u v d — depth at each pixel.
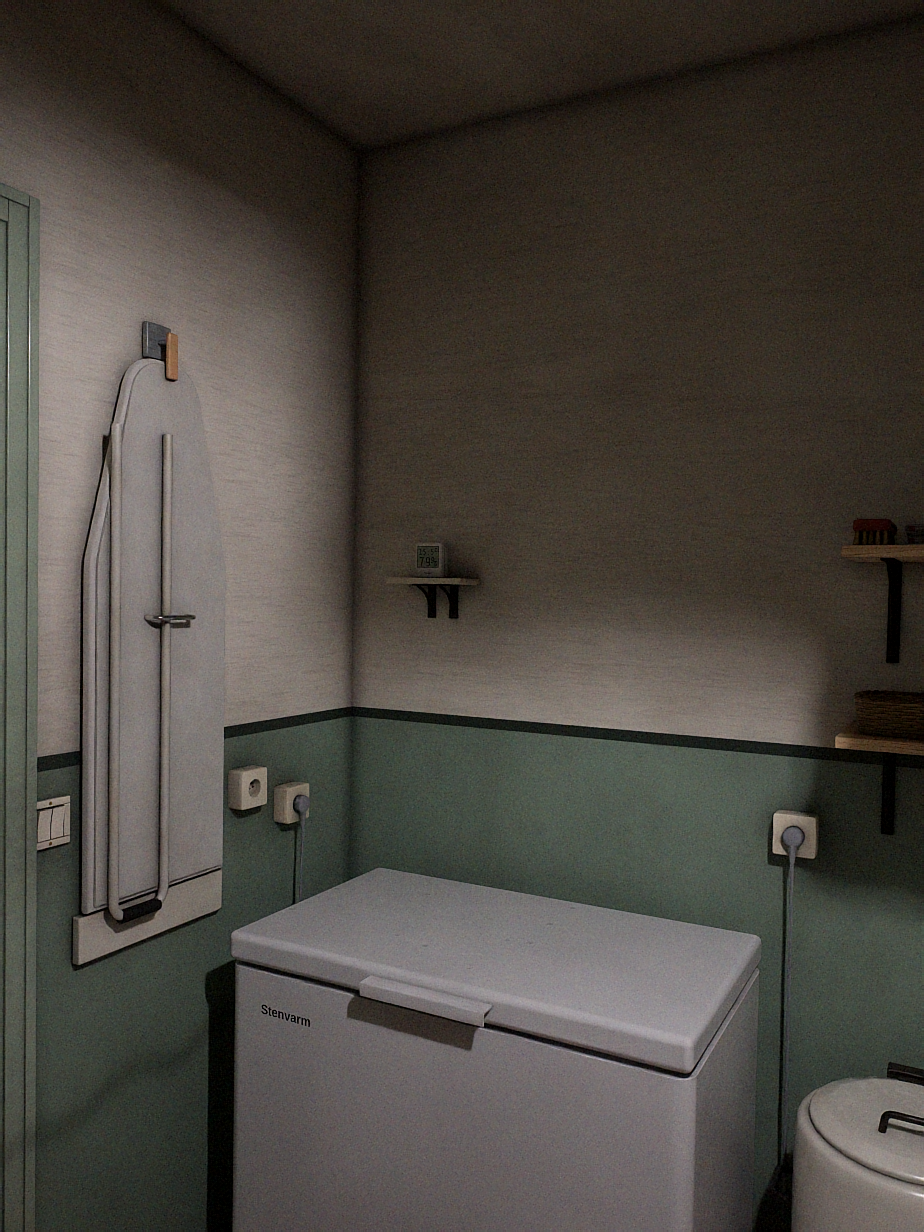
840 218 1.862
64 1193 1.695
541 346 2.164
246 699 2.076
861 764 1.863
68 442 1.653
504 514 2.216
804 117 1.890
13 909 1.566
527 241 2.176
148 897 1.817
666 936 1.853
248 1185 1.833
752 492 1.951
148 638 1.774
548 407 2.159
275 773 2.170
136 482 1.737
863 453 1.850
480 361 2.238
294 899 2.246
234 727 2.044
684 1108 1.434
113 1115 1.787
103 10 1.690
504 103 2.140
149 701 1.781
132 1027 1.821
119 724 1.698
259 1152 1.818
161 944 1.880
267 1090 1.806
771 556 1.935
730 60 1.953
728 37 1.873
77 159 1.652
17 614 1.556
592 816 2.127
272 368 2.118
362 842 2.420
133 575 1.738
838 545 1.875
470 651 2.264
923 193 1.793
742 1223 1.785
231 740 2.039
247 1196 1.835
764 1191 1.965
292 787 2.166
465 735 2.275
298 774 2.244
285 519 2.173
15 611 1.552
